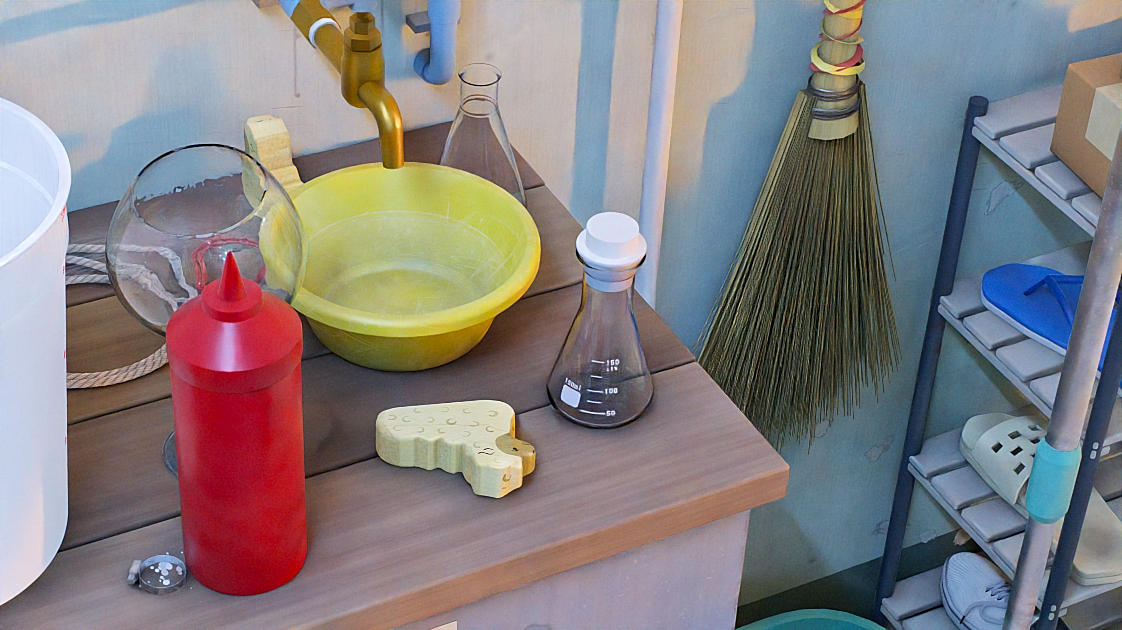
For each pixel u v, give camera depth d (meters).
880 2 2.001
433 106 1.824
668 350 1.607
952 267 2.217
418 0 1.756
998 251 2.288
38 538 1.362
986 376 2.403
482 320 1.517
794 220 2.053
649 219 1.956
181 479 1.356
